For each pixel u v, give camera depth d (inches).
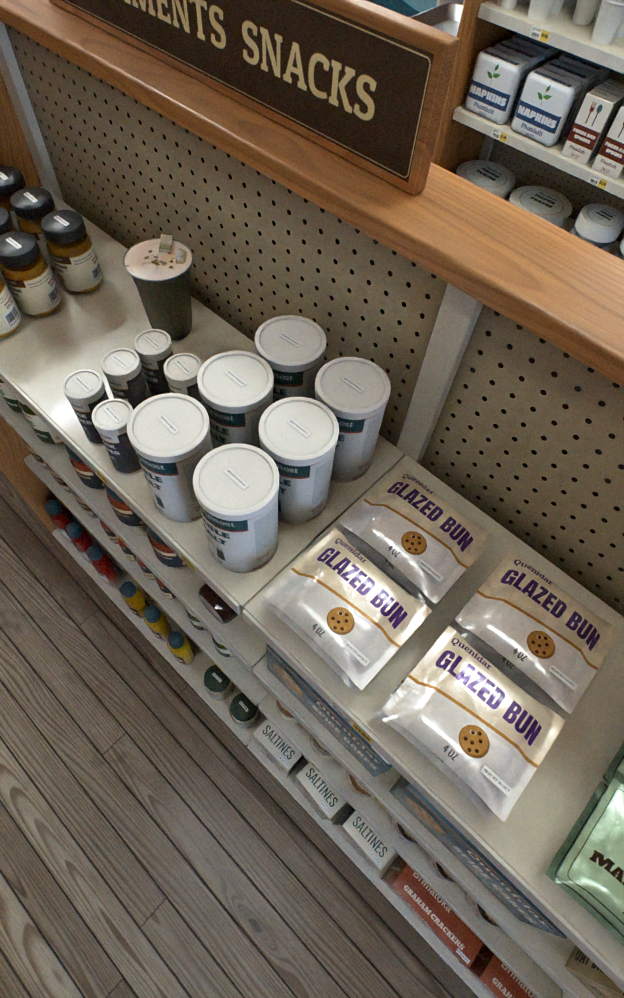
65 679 61.86
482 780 18.96
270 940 50.79
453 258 18.45
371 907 52.49
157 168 29.59
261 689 44.67
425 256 19.07
